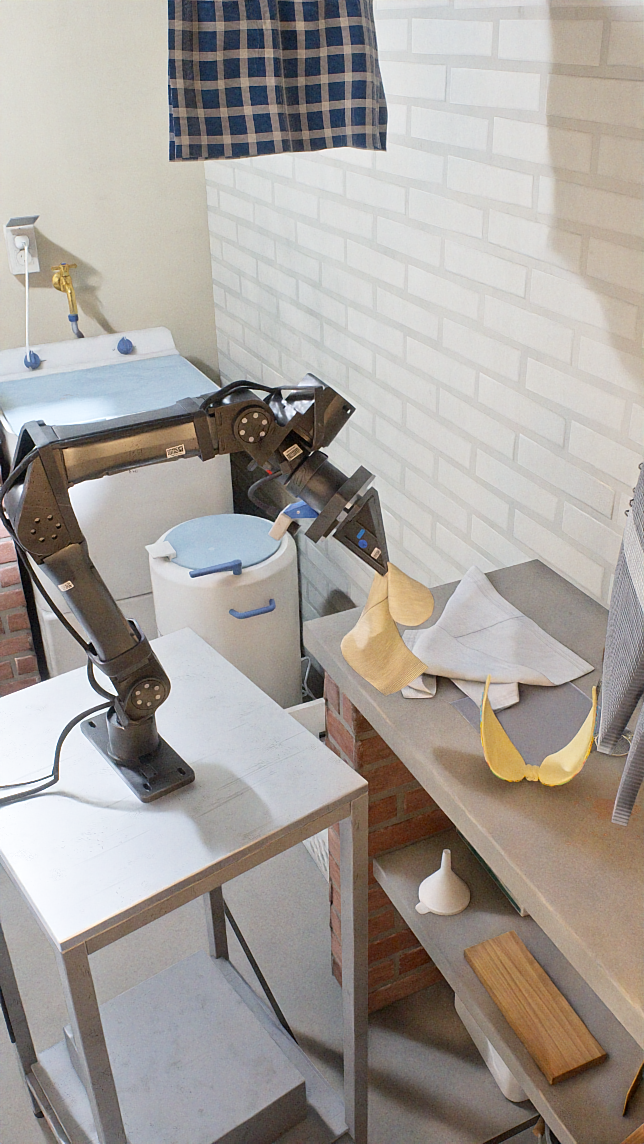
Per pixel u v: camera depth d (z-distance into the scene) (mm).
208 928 1877
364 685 1468
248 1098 1544
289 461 1183
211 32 1331
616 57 1338
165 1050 1618
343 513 1159
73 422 2388
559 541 1714
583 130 1431
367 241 2091
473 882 1698
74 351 2797
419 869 1726
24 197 2697
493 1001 1493
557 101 1464
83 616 1162
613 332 1472
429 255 1883
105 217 2811
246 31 1353
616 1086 1370
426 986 1997
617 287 1444
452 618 1599
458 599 1646
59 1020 1955
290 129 1438
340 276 2239
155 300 2977
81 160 2718
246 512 3232
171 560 2320
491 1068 1823
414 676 1320
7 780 1270
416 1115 1774
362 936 1383
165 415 1115
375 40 1451
